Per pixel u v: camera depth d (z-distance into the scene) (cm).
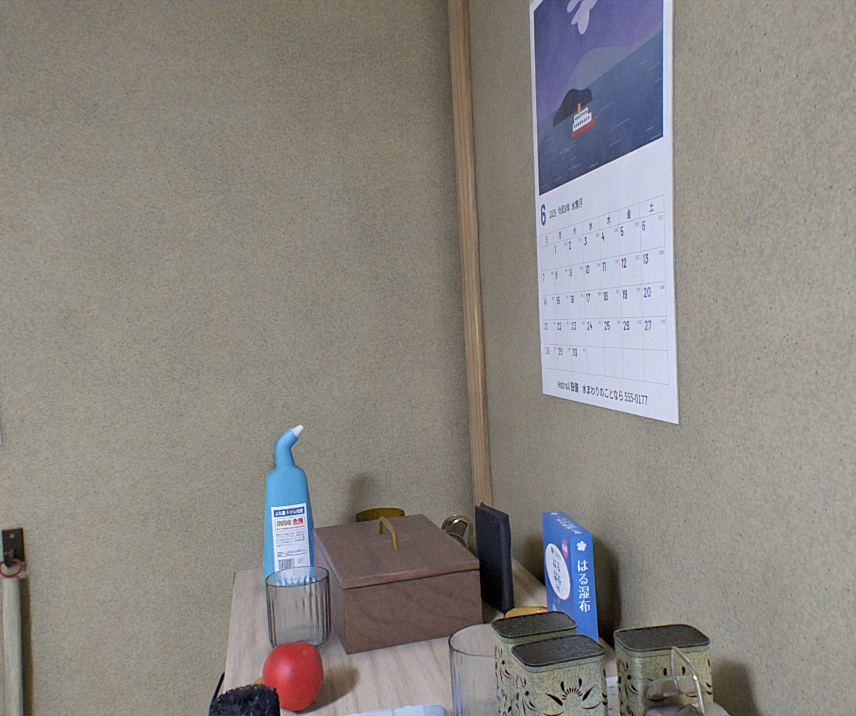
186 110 137.8
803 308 60.0
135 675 141.7
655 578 85.3
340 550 107.9
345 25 142.4
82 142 134.9
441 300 148.9
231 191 140.0
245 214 140.7
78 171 135.0
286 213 142.1
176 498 141.1
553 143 103.6
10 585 133.5
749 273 65.8
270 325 142.6
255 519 144.2
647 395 83.2
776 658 66.8
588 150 93.4
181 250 138.8
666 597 83.4
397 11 144.2
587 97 93.0
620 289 87.5
